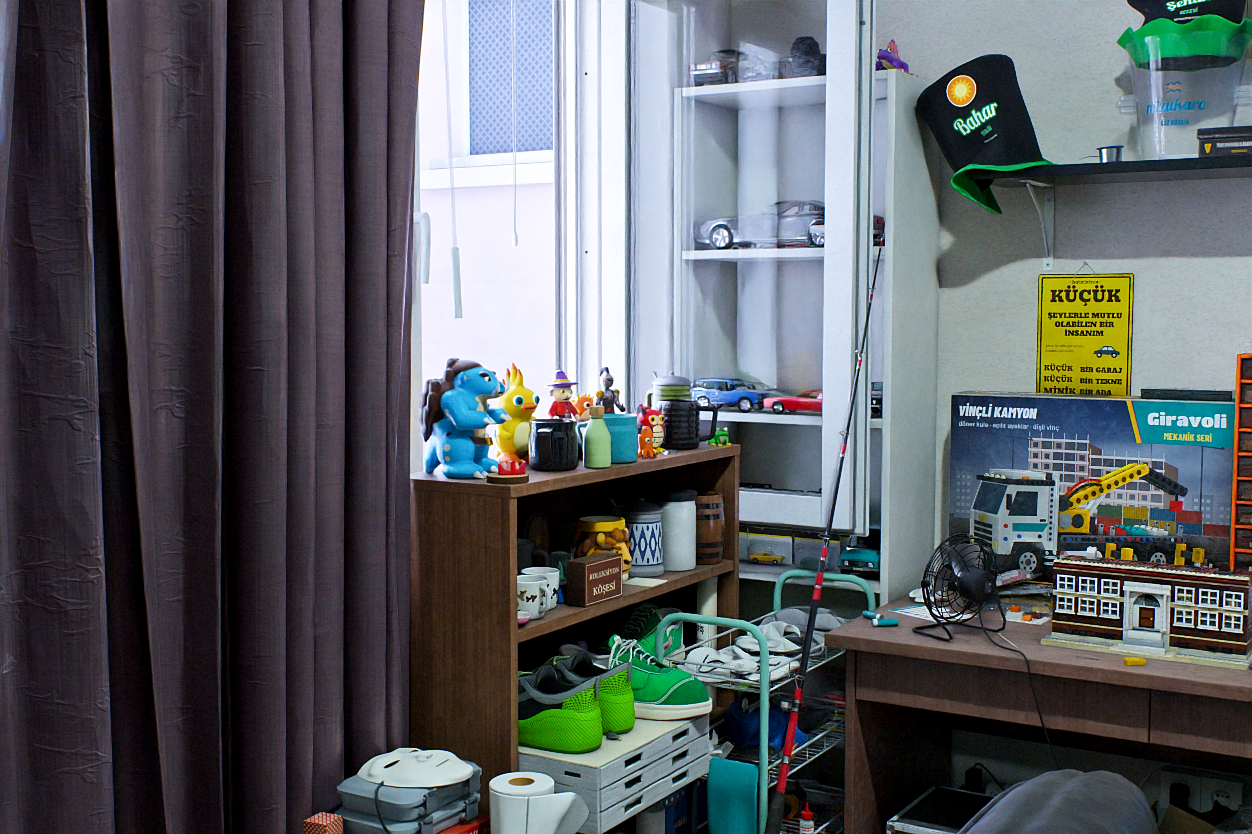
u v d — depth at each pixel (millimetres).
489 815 2220
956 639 2679
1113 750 3057
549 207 4679
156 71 1953
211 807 2061
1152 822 879
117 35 1826
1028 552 3041
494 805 2189
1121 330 3034
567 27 3266
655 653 2706
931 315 3194
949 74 2927
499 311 4811
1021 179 2930
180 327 2002
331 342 2180
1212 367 2950
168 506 2020
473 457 2421
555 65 3338
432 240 4937
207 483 2013
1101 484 2952
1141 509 2915
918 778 3083
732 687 2645
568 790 2320
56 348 1809
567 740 2345
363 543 2269
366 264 2249
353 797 2144
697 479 3033
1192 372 2971
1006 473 3053
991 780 3254
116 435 1934
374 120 2240
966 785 3114
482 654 2360
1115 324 3040
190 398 2012
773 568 3238
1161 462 2888
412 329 2717
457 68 4893
